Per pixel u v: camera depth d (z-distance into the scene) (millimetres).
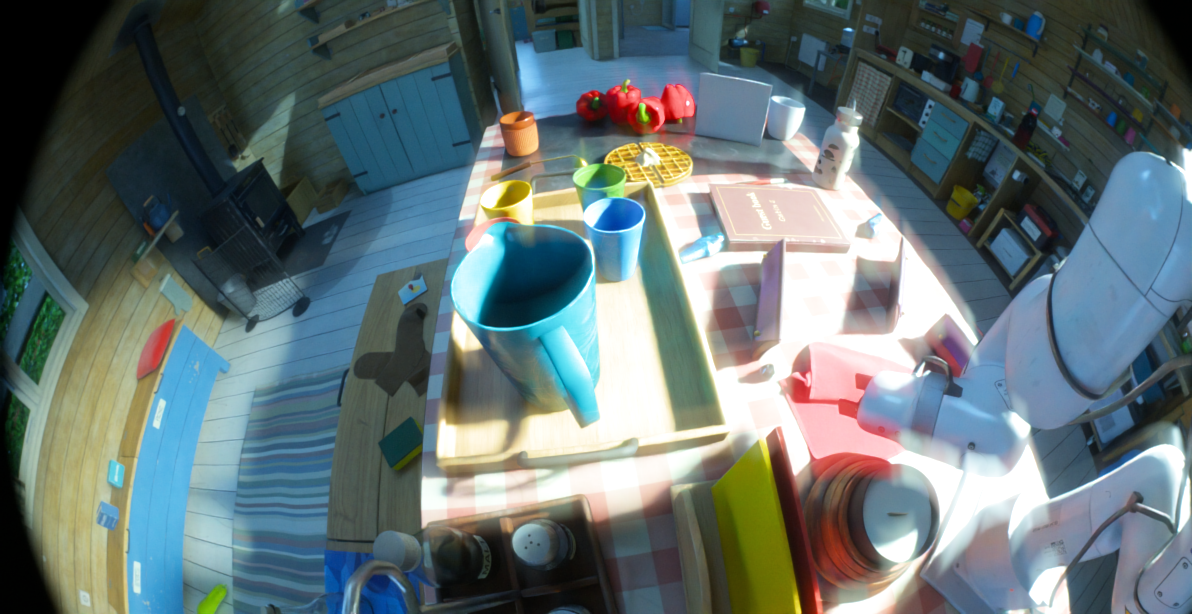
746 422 394
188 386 996
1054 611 190
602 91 2923
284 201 1656
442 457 344
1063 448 963
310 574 840
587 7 3150
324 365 1329
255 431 1126
